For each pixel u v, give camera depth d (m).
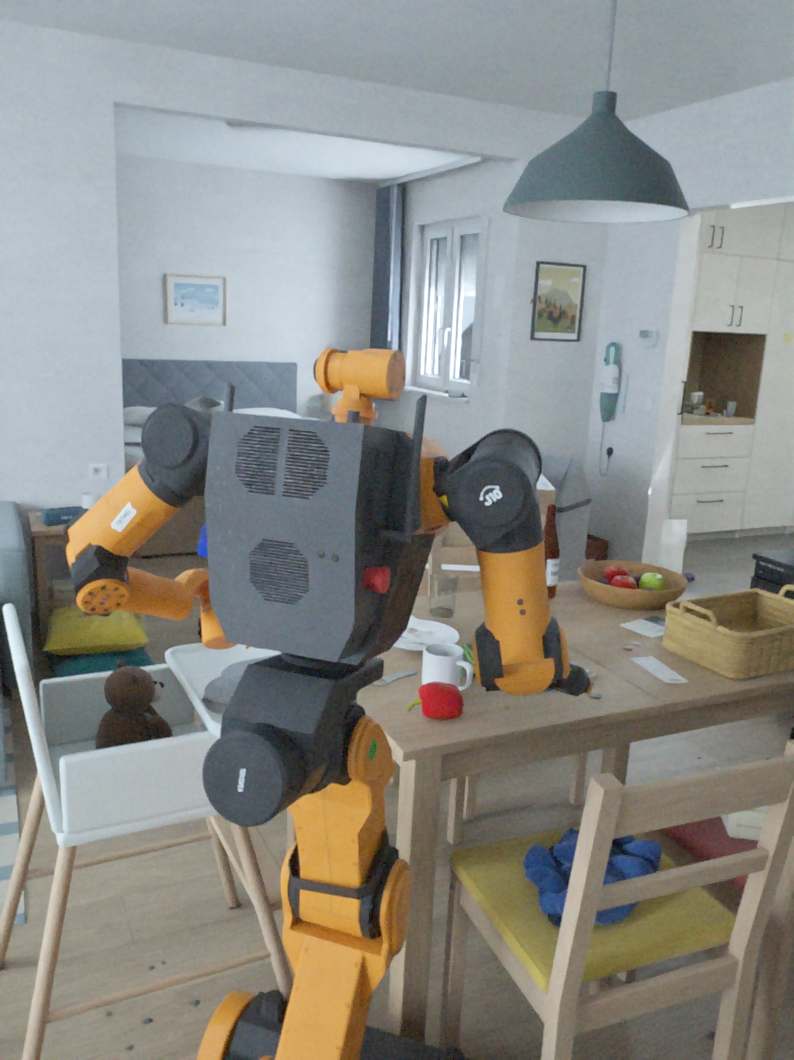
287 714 1.080
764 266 6.088
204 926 2.195
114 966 2.049
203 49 3.869
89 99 3.790
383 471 1.070
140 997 1.961
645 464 4.874
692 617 2.034
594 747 1.825
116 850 2.483
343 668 1.170
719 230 5.852
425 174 6.738
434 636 2.117
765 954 1.685
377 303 7.600
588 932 1.358
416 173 6.873
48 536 3.760
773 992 1.676
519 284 4.884
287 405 7.595
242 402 7.423
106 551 1.287
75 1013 1.591
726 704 1.965
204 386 7.258
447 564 3.796
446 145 4.516
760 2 3.010
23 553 3.250
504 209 1.954
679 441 6.134
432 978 2.059
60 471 4.096
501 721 1.698
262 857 1.907
